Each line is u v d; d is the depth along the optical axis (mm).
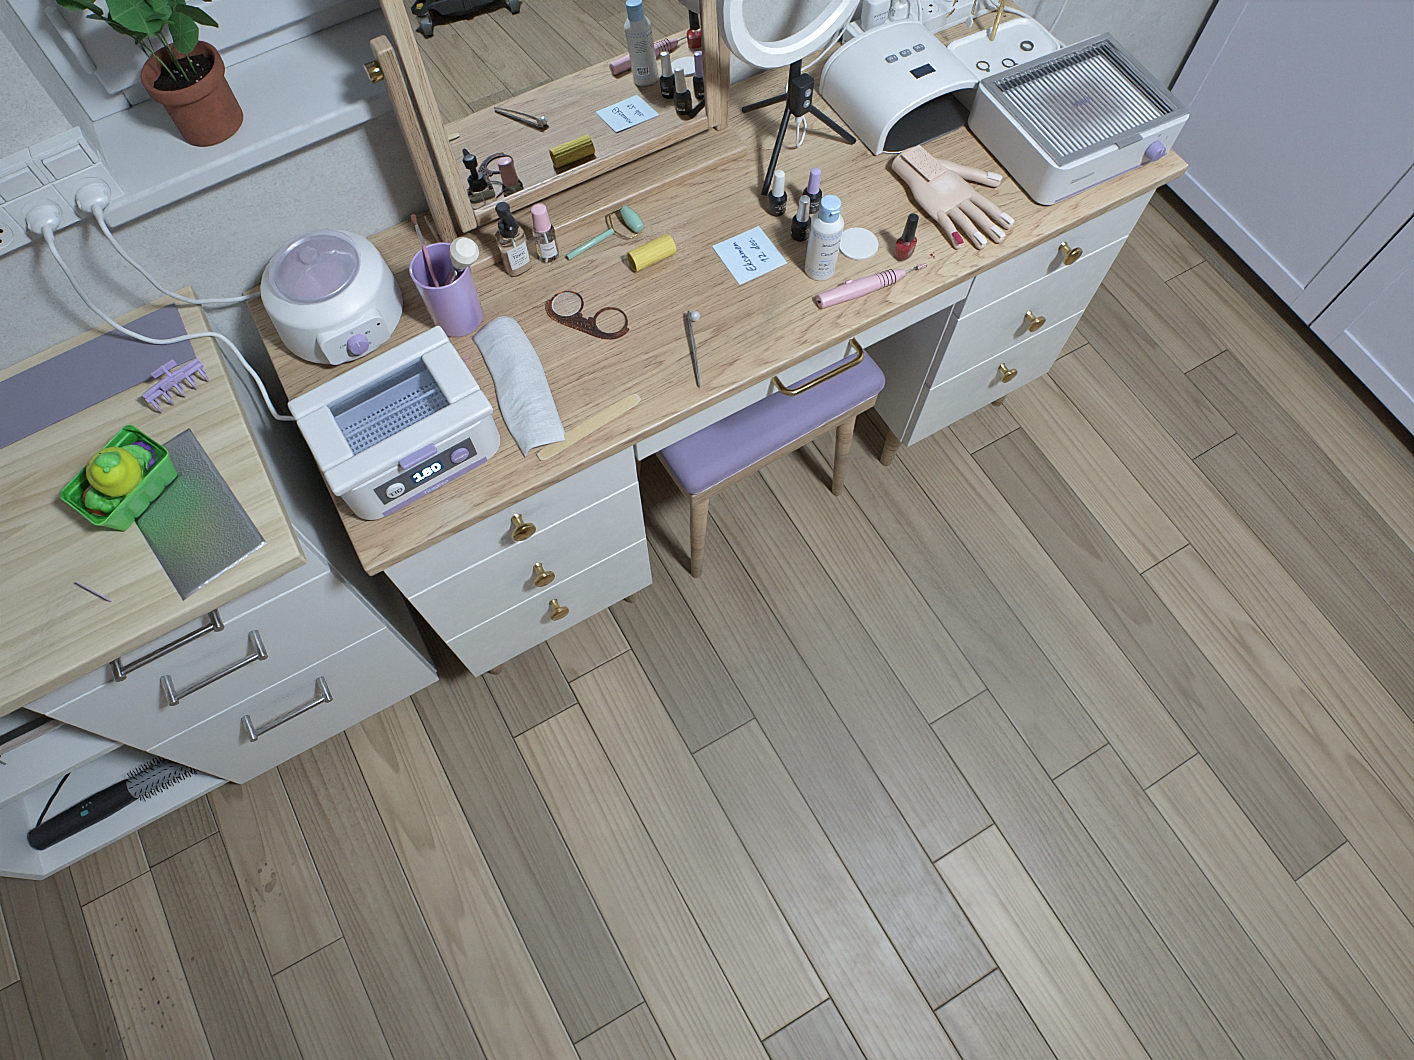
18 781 1307
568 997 1568
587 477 1225
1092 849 1660
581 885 1642
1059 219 1292
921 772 1719
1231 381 2064
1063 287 1535
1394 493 1948
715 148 1324
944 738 1745
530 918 1620
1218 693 1774
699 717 1764
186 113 1003
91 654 990
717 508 1941
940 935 1604
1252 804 1688
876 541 1909
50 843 1552
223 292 1238
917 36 1331
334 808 1697
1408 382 1890
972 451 1993
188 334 1150
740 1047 1535
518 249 1212
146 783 1585
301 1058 1528
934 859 1656
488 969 1586
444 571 1234
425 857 1662
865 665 1803
